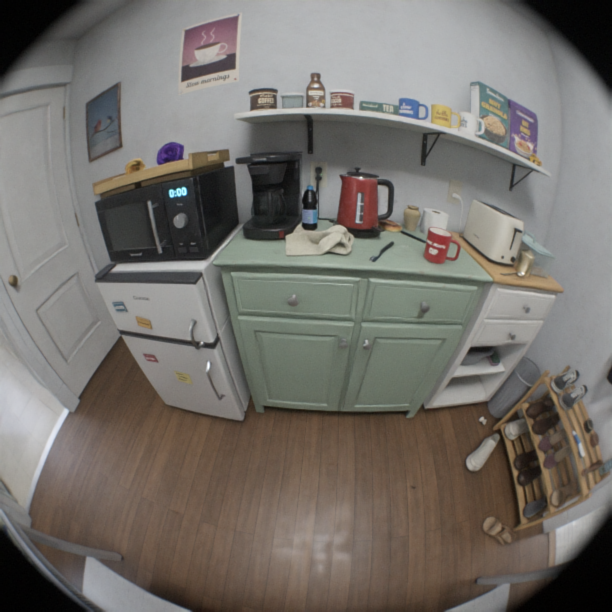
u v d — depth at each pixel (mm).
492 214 653
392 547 580
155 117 769
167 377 963
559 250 768
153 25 402
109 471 768
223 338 872
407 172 875
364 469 930
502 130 572
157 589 300
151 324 766
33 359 731
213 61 617
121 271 720
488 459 828
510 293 646
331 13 447
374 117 604
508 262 679
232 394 973
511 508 533
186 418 1138
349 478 899
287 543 640
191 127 817
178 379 954
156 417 1114
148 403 1182
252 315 807
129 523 567
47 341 874
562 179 617
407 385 942
